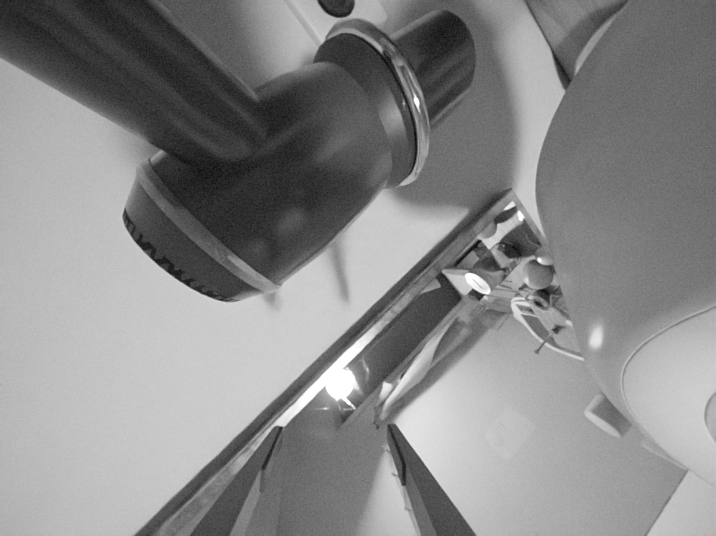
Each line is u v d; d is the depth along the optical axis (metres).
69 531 0.187
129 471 0.195
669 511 0.360
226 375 0.210
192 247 0.088
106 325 0.189
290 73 0.103
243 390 0.214
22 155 0.174
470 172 0.262
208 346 0.206
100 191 0.185
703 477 0.063
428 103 0.126
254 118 0.084
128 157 0.189
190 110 0.068
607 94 0.071
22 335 0.177
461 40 0.126
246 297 0.120
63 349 0.183
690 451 0.059
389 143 0.117
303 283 0.224
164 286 0.197
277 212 0.094
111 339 0.190
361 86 0.104
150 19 0.056
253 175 0.088
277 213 0.095
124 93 0.058
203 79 0.067
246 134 0.083
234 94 0.076
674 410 0.054
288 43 0.214
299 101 0.095
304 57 0.218
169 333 0.199
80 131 0.181
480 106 0.263
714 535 0.389
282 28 0.213
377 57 0.100
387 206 0.241
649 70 0.059
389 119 0.109
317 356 0.229
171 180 0.085
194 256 0.090
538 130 0.282
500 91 0.268
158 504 0.201
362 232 0.235
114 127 0.186
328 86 0.099
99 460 0.190
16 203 0.174
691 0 0.055
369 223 0.237
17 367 0.177
